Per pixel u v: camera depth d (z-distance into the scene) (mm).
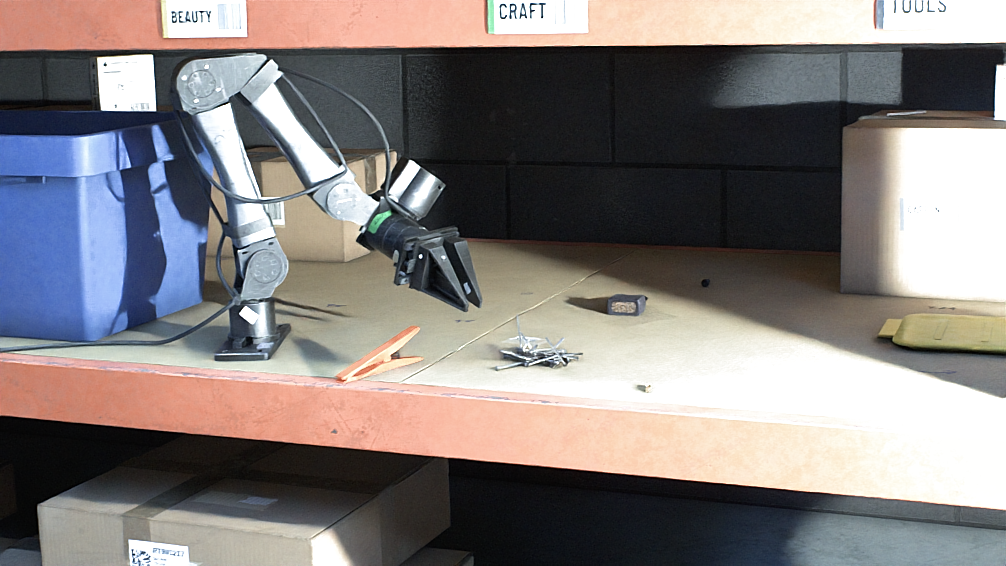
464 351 2187
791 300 2464
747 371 2038
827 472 1800
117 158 2257
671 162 3138
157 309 2447
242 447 2610
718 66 3069
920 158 2417
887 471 1774
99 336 2316
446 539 3059
